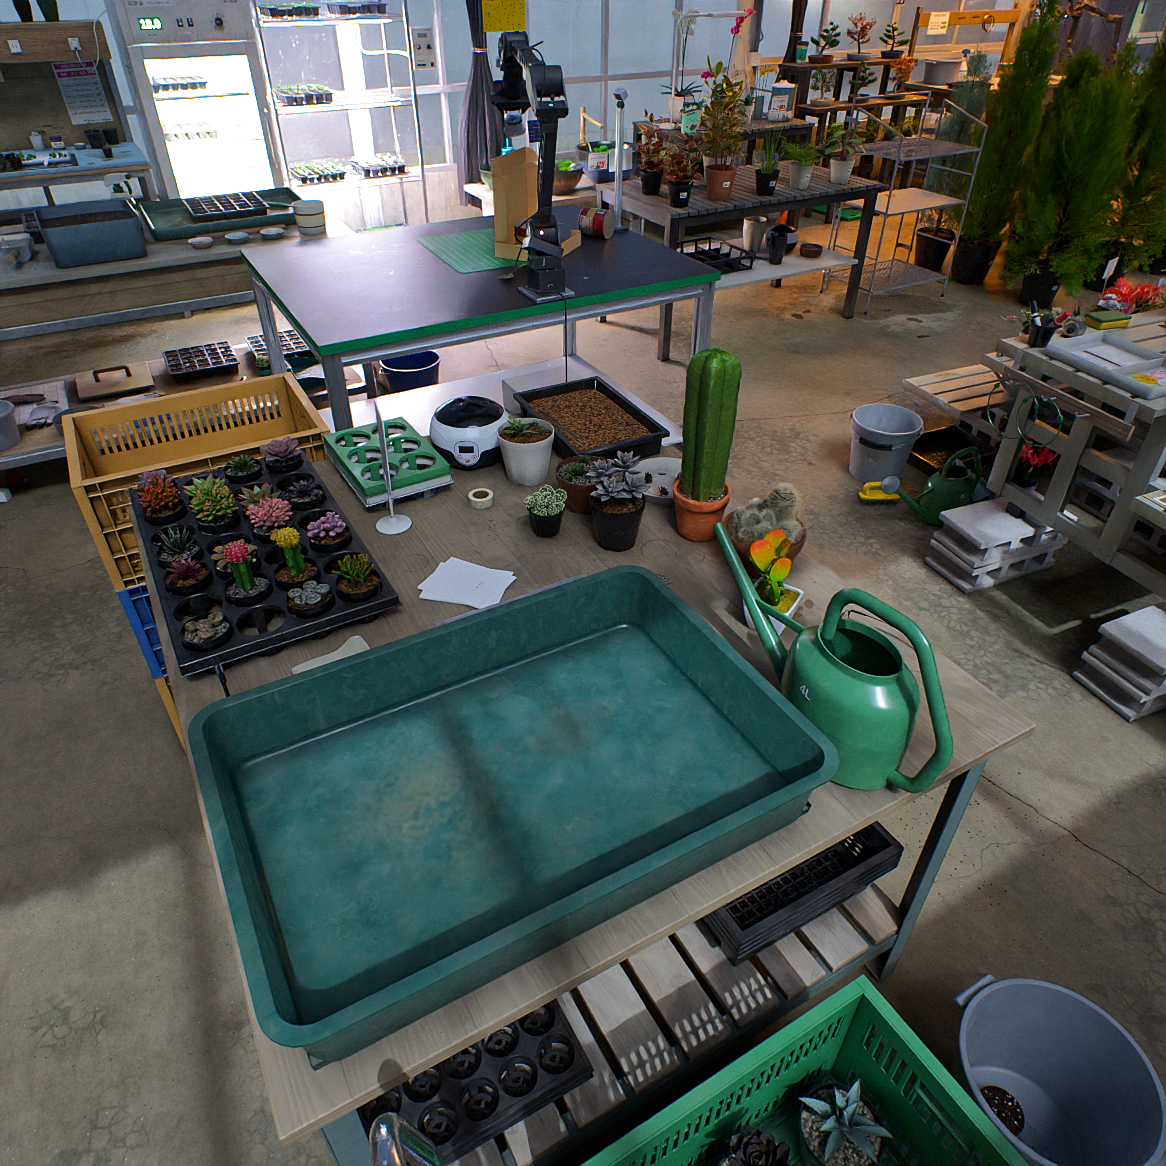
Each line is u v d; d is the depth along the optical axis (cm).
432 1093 131.2
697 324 276.8
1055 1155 143.5
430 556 156.0
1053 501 253.9
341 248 284.1
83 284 281.0
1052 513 255.2
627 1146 103.8
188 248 297.1
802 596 137.3
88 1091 151.6
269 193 352.1
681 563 154.4
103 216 293.1
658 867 91.0
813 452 344.3
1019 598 267.2
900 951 162.5
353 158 509.7
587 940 95.8
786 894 157.5
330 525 146.3
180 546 143.9
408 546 158.6
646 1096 135.3
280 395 211.4
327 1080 83.9
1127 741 219.2
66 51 413.2
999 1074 153.9
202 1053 156.9
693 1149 117.3
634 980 168.1
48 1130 146.6
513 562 154.6
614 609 136.6
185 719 123.0
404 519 164.9
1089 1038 140.7
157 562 145.5
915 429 319.7
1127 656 224.5
